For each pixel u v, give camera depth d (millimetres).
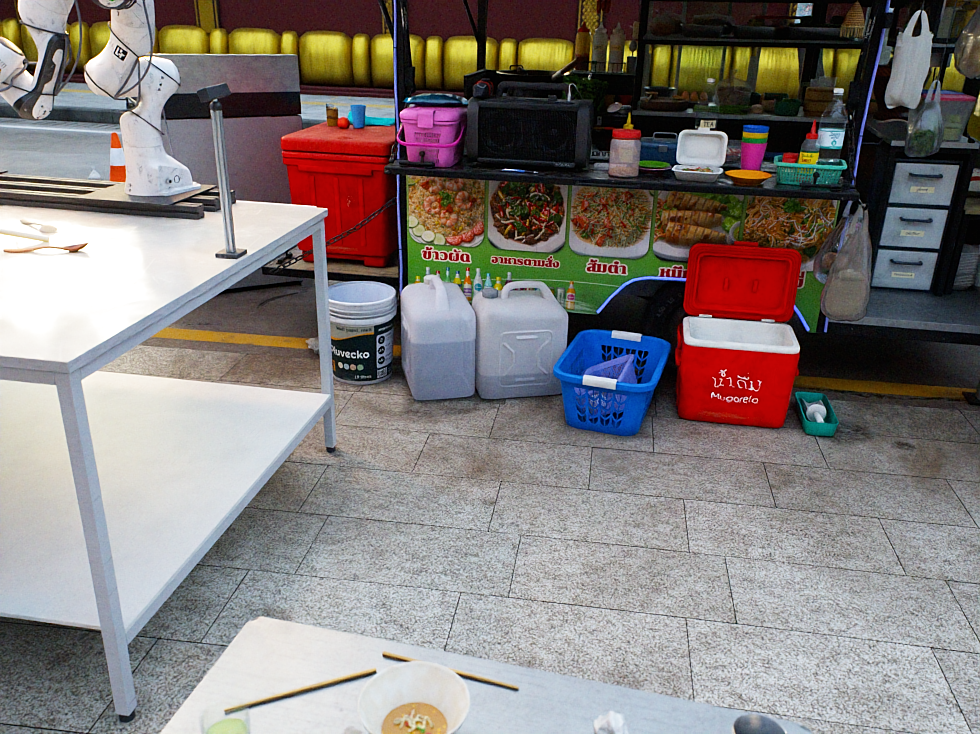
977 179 3800
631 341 3539
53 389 2947
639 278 3522
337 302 3436
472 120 3200
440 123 3160
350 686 1316
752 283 3401
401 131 3268
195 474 2449
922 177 3523
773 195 3013
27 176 2871
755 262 3374
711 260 3400
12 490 2355
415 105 3318
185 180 2720
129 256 2194
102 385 2985
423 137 3205
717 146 3167
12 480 2403
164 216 2577
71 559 2077
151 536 2169
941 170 3530
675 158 3398
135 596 1955
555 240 3538
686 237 3431
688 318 3440
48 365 1579
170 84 2579
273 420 2769
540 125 3184
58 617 1888
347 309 3440
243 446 2606
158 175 2620
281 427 2725
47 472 2445
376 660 1367
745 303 3430
